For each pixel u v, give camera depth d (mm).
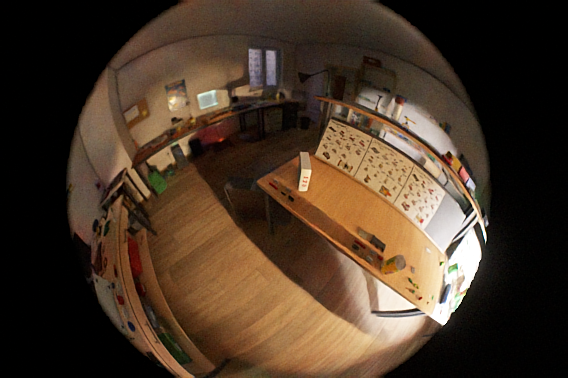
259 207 1221
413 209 528
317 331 628
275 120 2701
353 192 712
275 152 2340
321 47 1833
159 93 1172
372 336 434
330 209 634
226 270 1025
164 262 951
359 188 736
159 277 812
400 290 296
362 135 697
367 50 1194
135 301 218
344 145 790
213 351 396
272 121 2668
